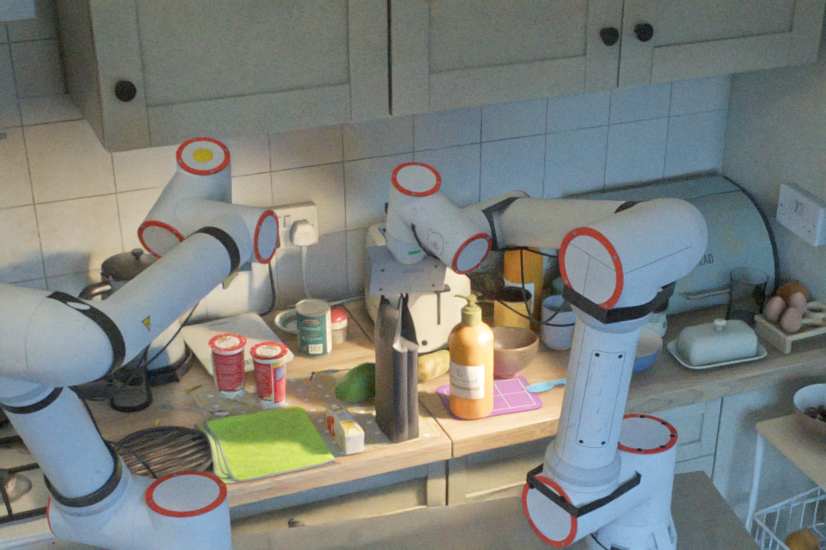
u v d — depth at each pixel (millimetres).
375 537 2403
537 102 3091
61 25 2573
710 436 2972
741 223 3154
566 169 3207
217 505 2098
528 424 2724
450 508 2480
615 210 2132
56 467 2015
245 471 2544
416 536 2409
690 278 3091
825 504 3233
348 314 3067
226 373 2723
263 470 2549
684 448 2958
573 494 2174
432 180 2308
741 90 3254
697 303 3118
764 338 3028
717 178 3277
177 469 2526
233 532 2596
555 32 2667
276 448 2608
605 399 2081
